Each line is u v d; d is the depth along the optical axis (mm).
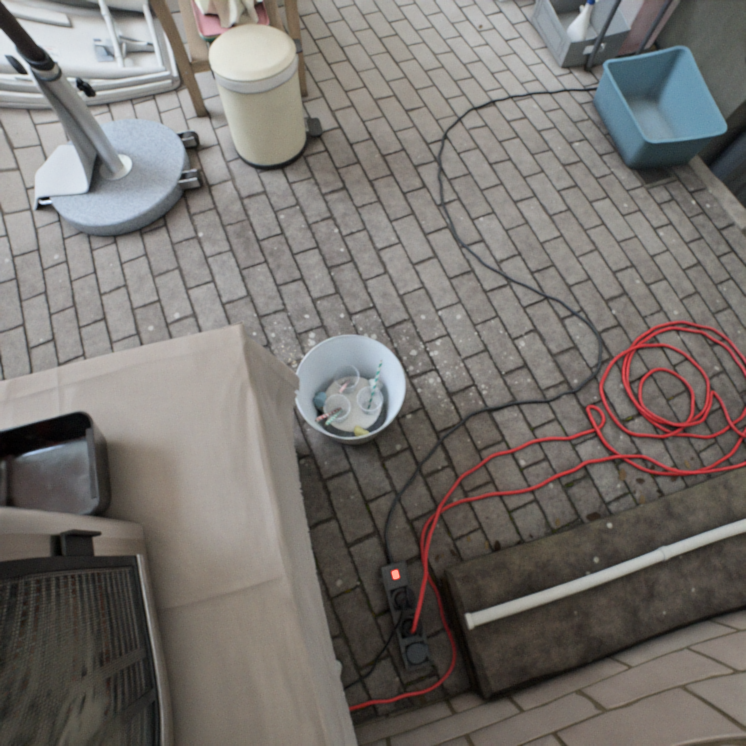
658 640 1087
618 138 1808
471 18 2086
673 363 1521
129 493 603
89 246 1578
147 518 594
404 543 1298
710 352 1543
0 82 1719
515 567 1145
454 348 1505
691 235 1708
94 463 542
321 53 1958
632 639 1090
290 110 1528
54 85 1291
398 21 2054
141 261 1564
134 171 1606
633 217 1719
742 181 2338
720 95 1853
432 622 1234
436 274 1596
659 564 1151
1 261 1546
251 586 573
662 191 1775
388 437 1396
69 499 578
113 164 1561
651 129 1887
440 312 1547
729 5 1834
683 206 1755
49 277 1532
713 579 1139
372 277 1583
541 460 1398
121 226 1555
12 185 1654
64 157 1606
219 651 545
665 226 1716
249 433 637
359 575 1266
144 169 1610
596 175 1779
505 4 2132
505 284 1596
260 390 727
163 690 478
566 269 1624
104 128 1673
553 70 1986
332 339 1195
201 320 1500
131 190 1577
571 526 1332
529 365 1496
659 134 1879
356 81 1896
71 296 1511
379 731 1050
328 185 1702
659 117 1914
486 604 1115
